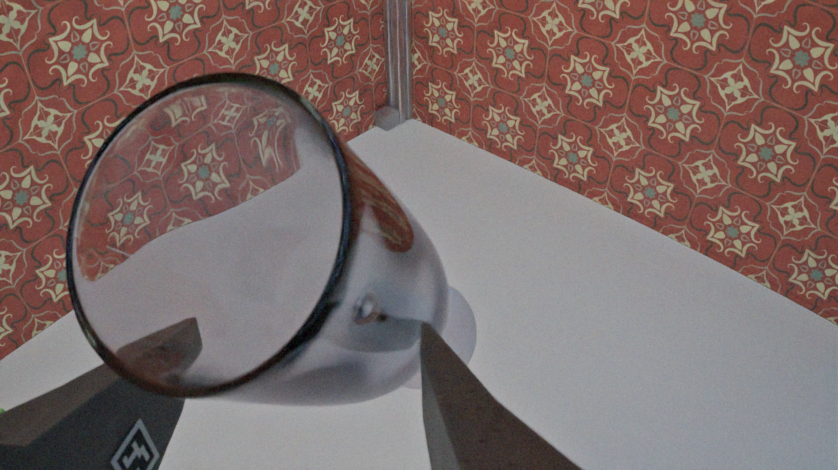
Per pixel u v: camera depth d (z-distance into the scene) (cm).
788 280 57.9
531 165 77.0
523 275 62.3
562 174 74.0
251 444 46.4
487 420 8.2
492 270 62.9
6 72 40.8
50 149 47.9
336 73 75.0
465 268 63.2
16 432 7.2
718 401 49.2
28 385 49.2
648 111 60.3
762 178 54.5
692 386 50.7
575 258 64.4
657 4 52.8
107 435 8.9
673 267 63.1
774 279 59.2
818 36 43.0
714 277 61.8
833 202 49.8
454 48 74.9
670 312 57.9
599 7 57.5
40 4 40.6
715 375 51.5
